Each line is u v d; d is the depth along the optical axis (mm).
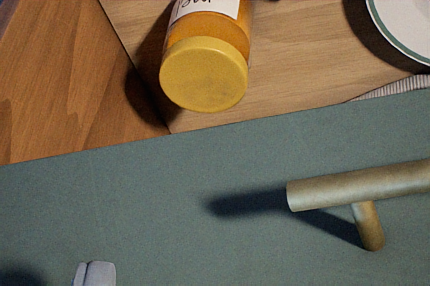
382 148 303
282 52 673
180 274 295
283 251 286
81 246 324
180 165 337
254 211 304
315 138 320
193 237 306
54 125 560
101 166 355
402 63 666
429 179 242
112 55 668
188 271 295
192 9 597
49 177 363
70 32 604
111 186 343
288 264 281
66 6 604
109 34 669
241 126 340
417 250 265
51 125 556
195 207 317
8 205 359
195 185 325
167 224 316
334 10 636
